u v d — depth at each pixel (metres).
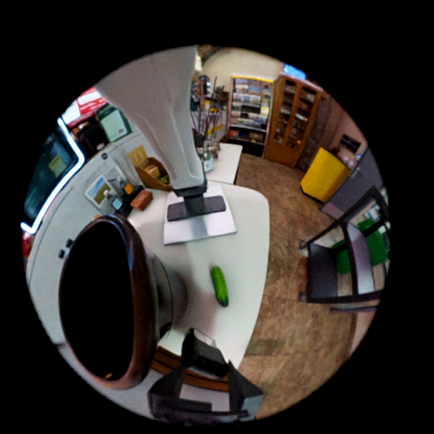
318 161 0.860
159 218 0.340
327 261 0.680
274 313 0.723
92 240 0.101
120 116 0.203
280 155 1.785
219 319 0.197
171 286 0.119
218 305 0.213
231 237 0.290
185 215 0.311
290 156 1.667
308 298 0.590
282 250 1.002
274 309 0.741
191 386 0.224
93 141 0.283
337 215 1.032
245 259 0.259
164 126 0.053
